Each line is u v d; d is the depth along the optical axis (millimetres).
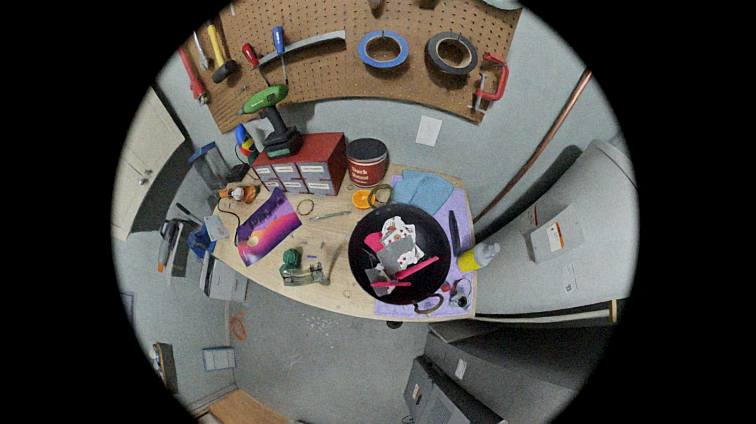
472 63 109
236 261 367
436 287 306
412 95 288
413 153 514
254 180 531
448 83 231
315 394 612
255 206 472
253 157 394
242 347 703
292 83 241
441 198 499
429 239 401
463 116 317
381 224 418
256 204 477
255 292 1065
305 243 412
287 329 953
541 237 254
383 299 303
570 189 126
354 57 188
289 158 362
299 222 447
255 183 529
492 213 732
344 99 339
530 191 458
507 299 414
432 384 435
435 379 475
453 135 396
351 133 467
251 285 1090
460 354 482
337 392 667
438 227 371
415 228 420
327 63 199
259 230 427
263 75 166
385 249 385
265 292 1085
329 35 110
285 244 413
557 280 160
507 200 590
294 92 275
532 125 193
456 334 763
